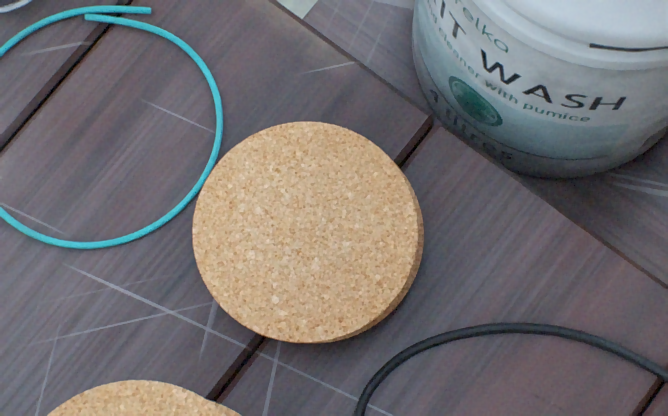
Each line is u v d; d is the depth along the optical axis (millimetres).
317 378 576
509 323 578
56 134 605
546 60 510
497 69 546
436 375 576
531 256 588
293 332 541
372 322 562
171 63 613
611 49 490
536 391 574
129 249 591
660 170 670
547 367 576
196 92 609
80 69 612
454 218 593
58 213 596
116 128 605
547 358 577
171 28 617
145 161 601
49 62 613
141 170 600
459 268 587
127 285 587
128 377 577
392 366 573
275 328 542
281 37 615
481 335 580
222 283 547
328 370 577
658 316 581
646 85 522
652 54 492
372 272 547
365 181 556
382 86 609
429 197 596
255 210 554
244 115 606
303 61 612
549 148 614
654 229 662
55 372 578
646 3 468
